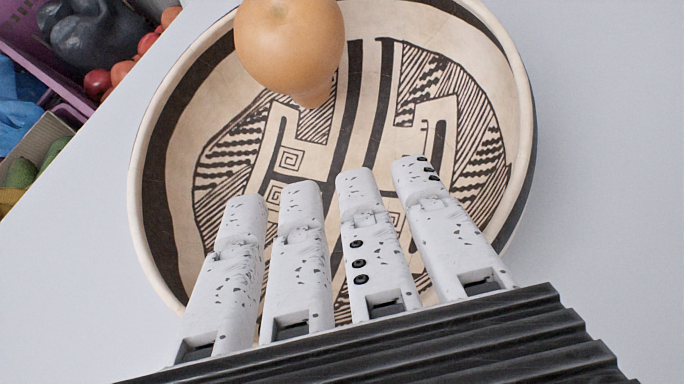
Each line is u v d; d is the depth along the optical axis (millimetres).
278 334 94
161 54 467
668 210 275
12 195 812
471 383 57
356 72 351
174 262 285
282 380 65
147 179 298
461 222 115
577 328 63
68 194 429
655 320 256
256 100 357
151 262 253
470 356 63
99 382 343
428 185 139
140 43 768
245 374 70
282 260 117
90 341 360
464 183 294
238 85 350
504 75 264
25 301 395
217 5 471
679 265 263
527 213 299
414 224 123
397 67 337
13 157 1036
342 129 354
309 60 250
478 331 65
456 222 115
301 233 132
